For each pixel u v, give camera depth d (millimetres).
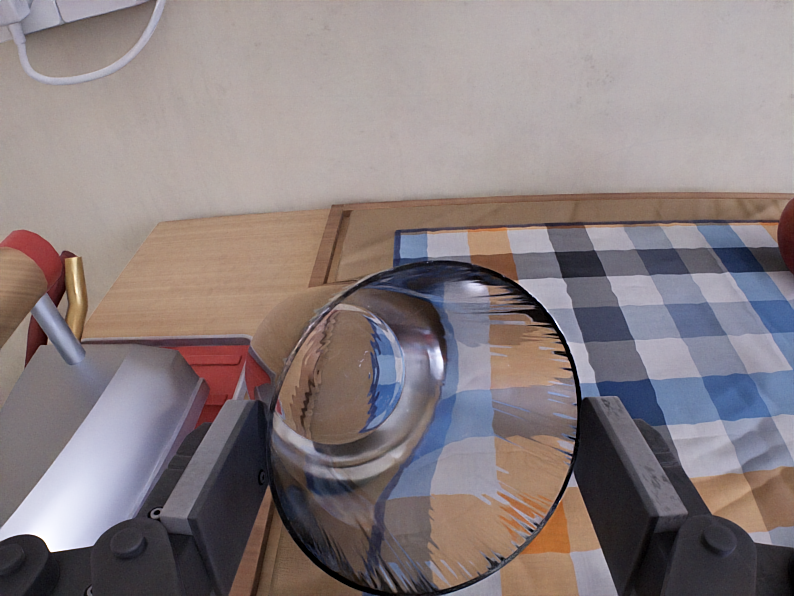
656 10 346
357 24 370
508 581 195
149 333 355
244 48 383
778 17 334
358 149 442
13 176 465
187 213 494
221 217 478
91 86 403
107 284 563
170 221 483
